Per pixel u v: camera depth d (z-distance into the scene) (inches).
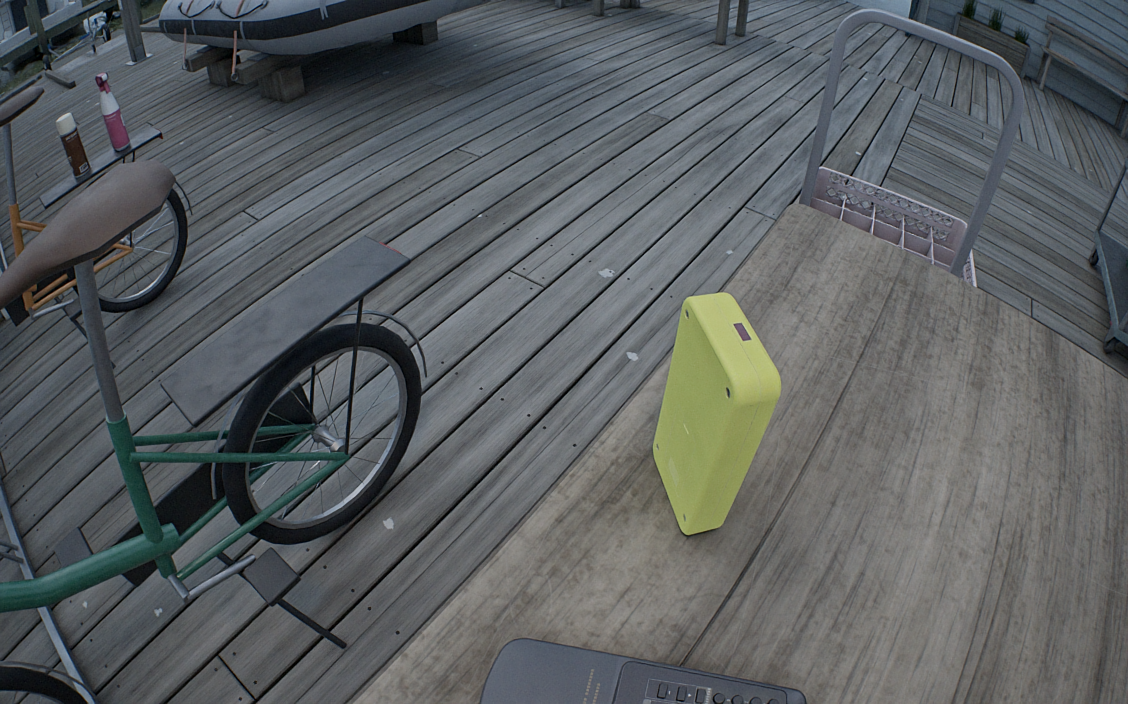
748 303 19.55
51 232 20.37
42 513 47.80
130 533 33.69
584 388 61.88
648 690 10.51
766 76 129.43
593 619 12.38
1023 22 170.16
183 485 36.85
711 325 11.02
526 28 151.62
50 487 50.27
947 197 93.43
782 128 107.63
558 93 115.90
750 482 14.79
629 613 12.47
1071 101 171.38
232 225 84.50
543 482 54.15
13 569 42.37
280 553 48.18
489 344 66.26
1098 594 11.07
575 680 10.66
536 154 96.68
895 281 20.61
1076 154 123.73
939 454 15.10
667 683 10.60
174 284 74.75
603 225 82.06
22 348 65.88
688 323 11.75
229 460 34.72
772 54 143.34
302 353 38.15
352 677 40.85
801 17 182.07
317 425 45.11
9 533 44.08
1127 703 8.41
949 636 11.27
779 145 102.03
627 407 16.54
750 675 11.28
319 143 102.76
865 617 11.97
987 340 18.42
